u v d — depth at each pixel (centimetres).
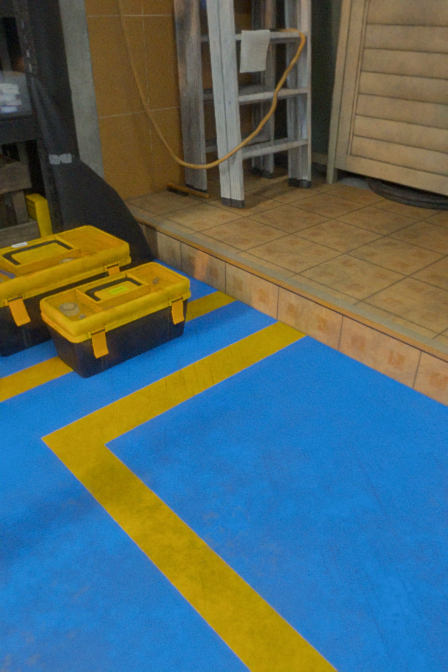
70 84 204.6
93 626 90.4
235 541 104.8
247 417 136.0
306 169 249.9
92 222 190.2
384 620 91.5
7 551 102.7
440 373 137.9
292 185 256.8
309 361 157.3
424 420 135.3
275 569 99.6
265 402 141.1
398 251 191.2
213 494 114.7
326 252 190.2
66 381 148.6
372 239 200.7
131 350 156.1
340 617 91.9
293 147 242.4
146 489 115.8
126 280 160.7
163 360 157.4
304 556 102.0
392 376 149.8
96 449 126.0
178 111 240.7
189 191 239.7
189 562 100.8
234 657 86.3
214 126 257.7
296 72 233.5
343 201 238.8
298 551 102.9
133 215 222.0
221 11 196.8
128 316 148.5
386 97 226.6
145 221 216.0
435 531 106.9
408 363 144.2
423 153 223.0
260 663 85.4
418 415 136.9
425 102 215.3
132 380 149.1
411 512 110.9
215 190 251.9
